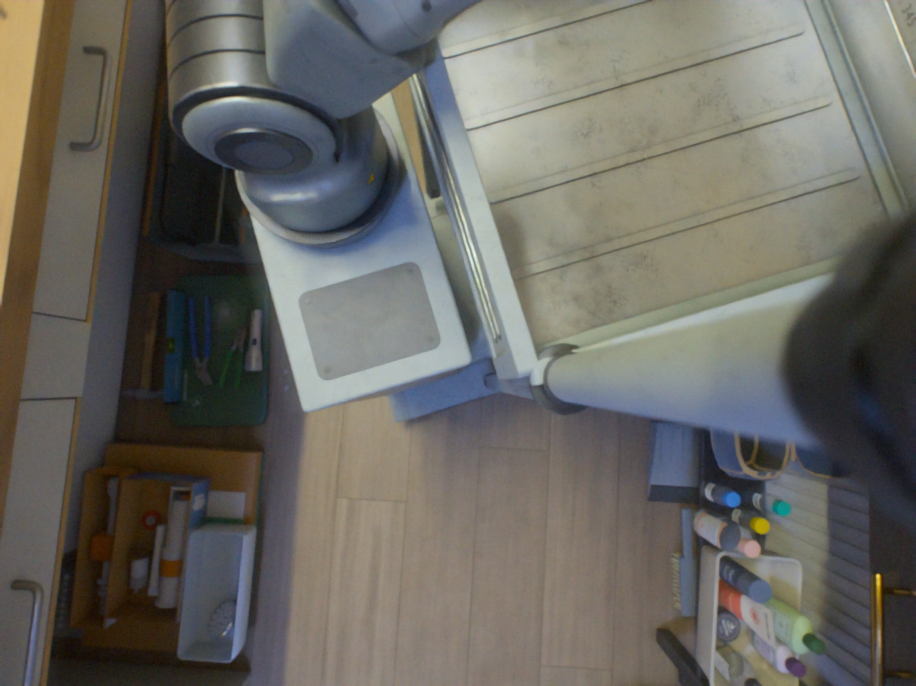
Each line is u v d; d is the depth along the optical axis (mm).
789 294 328
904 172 480
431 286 553
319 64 296
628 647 1259
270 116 328
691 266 489
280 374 1325
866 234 70
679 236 492
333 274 555
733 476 1032
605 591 1272
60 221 584
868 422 73
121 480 1176
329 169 420
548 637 1263
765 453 1056
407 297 551
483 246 332
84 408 1223
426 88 390
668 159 499
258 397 1292
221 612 1176
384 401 1317
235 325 1309
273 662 1261
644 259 490
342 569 1280
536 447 1305
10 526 542
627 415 1311
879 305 59
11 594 548
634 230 493
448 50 508
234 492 1237
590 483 1296
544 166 499
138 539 1225
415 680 1255
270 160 377
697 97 505
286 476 1302
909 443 56
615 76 506
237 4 314
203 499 1211
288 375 1325
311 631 1267
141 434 1313
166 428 1314
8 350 495
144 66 1355
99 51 602
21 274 504
